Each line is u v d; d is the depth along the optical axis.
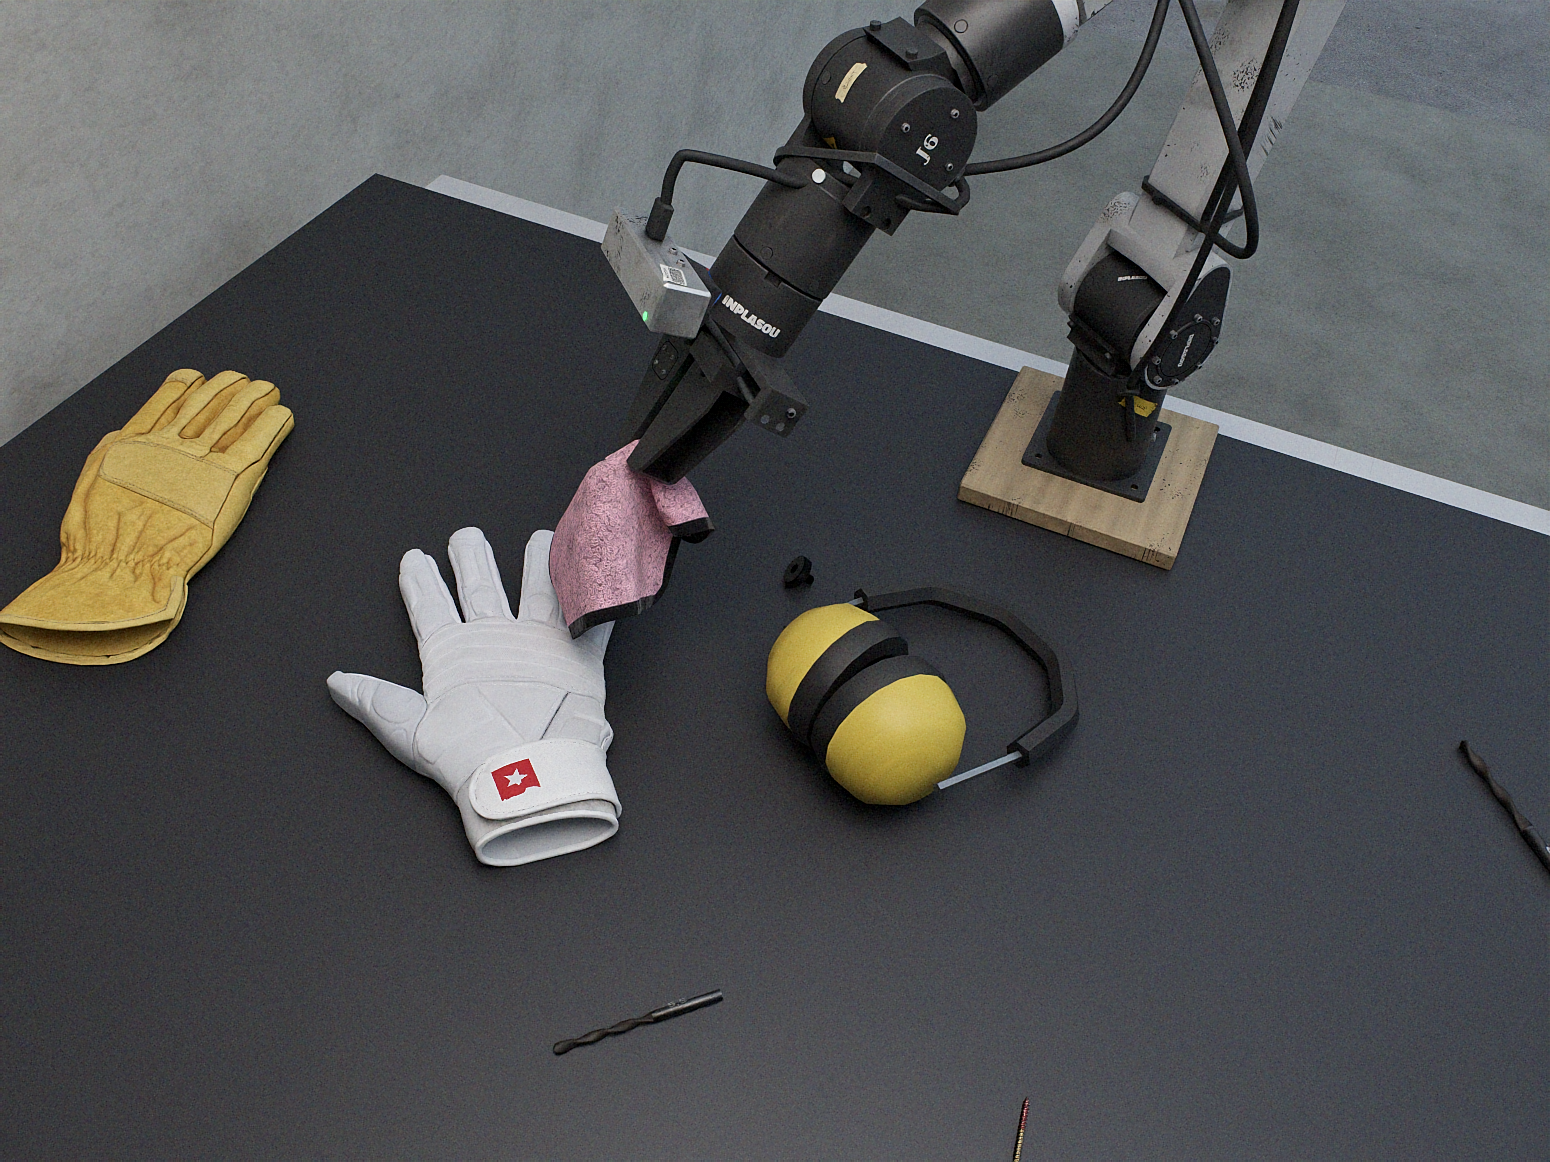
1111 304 0.815
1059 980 0.660
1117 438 0.868
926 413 0.969
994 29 0.591
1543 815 0.747
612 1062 0.619
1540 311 2.617
